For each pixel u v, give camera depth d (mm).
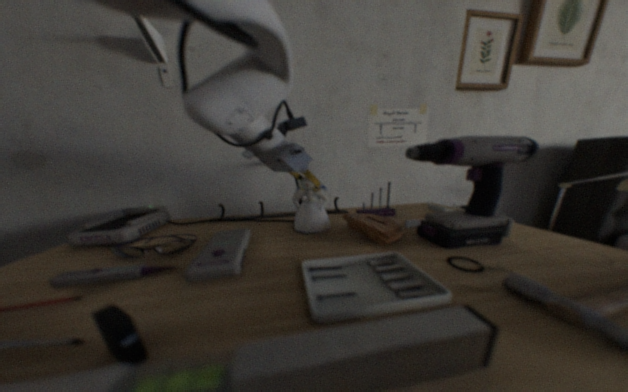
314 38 510
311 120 565
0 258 541
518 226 415
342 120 579
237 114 222
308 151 589
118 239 371
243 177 581
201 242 381
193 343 164
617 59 734
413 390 125
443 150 285
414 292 205
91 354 157
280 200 618
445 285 229
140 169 533
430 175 676
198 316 193
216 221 523
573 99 752
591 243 325
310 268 258
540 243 331
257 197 604
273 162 361
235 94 209
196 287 239
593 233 714
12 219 519
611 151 652
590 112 781
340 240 370
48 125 475
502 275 245
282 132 352
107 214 551
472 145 282
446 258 291
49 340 157
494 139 289
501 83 668
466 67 635
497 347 152
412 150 291
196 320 188
